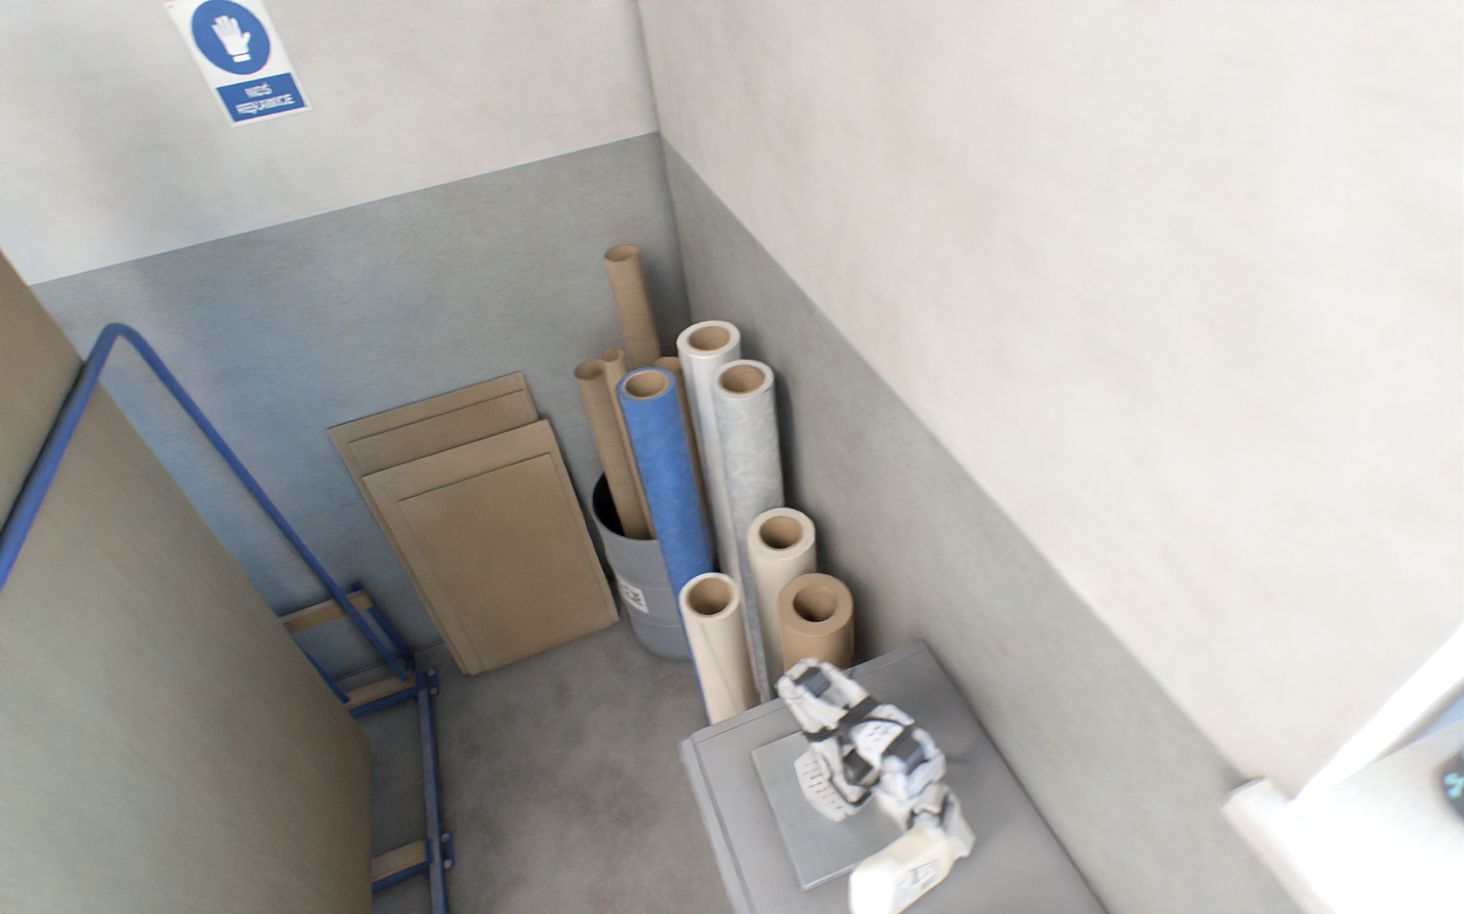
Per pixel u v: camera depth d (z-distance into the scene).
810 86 0.905
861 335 0.999
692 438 1.922
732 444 1.379
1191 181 0.456
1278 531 0.477
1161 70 0.451
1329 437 0.425
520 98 1.574
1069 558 0.707
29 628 0.993
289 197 1.536
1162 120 0.461
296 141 1.479
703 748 1.055
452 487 2.052
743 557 1.622
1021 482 0.743
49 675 1.005
